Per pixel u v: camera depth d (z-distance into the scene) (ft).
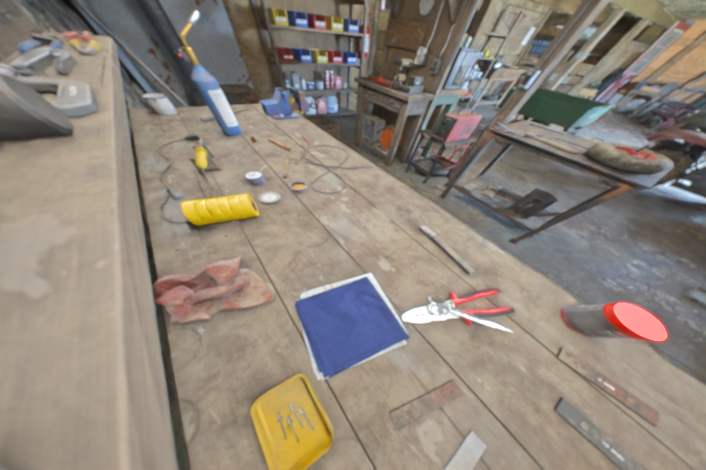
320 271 1.363
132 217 0.467
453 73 5.415
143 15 5.795
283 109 3.167
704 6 11.029
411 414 0.895
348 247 1.530
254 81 8.408
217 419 0.834
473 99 14.970
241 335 1.055
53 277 0.322
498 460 0.828
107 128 0.679
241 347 1.018
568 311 1.273
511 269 1.529
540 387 1.018
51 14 2.632
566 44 3.453
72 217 0.407
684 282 5.086
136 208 0.505
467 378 1.016
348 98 10.941
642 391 1.048
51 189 0.456
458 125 5.499
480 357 1.088
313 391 0.900
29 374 0.240
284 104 3.111
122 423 0.221
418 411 0.904
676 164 6.804
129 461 0.206
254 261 1.369
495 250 1.652
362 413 0.889
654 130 15.893
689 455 0.893
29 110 0.516
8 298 0.295
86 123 0.689
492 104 16.994
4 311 0.283
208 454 0.768
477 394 0.975
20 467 0.194
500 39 12.472
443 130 5.734
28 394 0.229
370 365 1.016
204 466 0.747
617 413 0.974
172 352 0.977
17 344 0.259
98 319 0.287
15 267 0.327
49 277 0.321
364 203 1.919
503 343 1.150
